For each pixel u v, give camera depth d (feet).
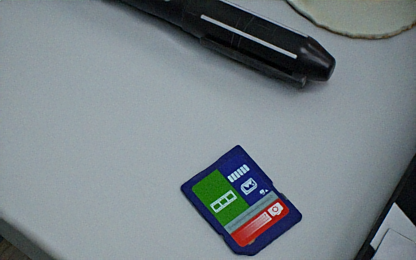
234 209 1.174
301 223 1.171
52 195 1.195
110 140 1.222
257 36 1.218
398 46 1.263
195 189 1.185
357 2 1.275
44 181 1.203
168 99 1.242
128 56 1.269
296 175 1.196
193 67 1.259
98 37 1.282
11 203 1.193
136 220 1.179
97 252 1.164
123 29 1.285
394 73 1.247
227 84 1.248
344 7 1.274
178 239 1.168
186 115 1.232
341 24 1.268
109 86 1.252
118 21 1.290
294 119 1.226
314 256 1.154
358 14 1.269
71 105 1.243
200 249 1.162
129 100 1.243
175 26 1.285
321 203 1.180
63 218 1.183
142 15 1.293
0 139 1.227
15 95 1.251
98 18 1.293
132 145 1.218
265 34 1.217
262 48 1.217
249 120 1.227
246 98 1.239
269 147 1.212
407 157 1.200
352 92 1.238
